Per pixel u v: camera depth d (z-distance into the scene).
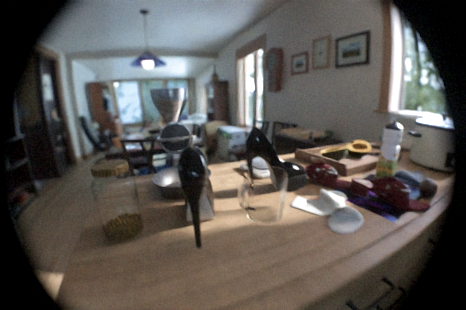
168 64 5.491
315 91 2.149
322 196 0.556
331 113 1.988
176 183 0.720
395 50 1.297
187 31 3.313
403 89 1.449
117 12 2.298
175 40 3.786
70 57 3.811
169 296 0.290
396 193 0.499
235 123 4.457
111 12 2.268
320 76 2.046
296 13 2.198
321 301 0.284
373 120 1.571
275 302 0.277
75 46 3.368
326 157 0.881
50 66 3.320
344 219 0.465
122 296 0.285
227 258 0.369
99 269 0.336
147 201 0.596
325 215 0.494
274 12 2.581
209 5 2.370
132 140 1.800
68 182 3.115
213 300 0.284
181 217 0.509
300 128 2.392
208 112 5.131
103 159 4.359
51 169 3.250
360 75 1.614
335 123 1.958
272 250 0.385
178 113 0.757
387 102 1.418
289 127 2.673
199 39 3.819
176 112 0.747
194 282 0.317
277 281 0.314
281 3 2.330
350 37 1.597
